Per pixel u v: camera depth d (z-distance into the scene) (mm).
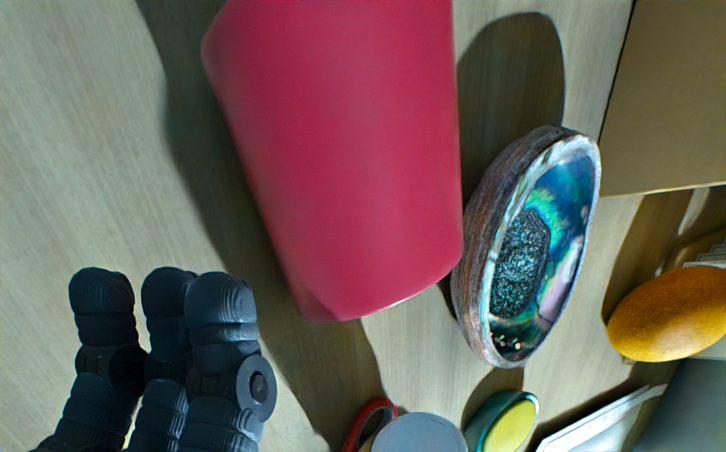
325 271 131
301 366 219
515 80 186
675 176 206
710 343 288
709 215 326
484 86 181
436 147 107
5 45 112
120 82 126
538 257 239
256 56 94
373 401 252
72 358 163
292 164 109
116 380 80
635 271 320
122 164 137
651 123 205
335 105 96
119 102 128
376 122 98
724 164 188
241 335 62
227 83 104
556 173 207
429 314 242
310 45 89
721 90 179
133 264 155
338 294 136
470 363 287
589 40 192
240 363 62
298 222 123
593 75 204
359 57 90
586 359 362
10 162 124
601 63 202
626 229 285
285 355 210
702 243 328
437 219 120
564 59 192
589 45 194
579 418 425
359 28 86
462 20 162
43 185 131
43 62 116
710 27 174
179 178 147
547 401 372
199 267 167
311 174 109
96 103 126
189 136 141
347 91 94
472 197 193
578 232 225
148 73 128
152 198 146
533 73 188
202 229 160
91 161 133
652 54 193
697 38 179
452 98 106
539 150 174
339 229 118
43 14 112
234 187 157
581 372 371
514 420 314
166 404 75
